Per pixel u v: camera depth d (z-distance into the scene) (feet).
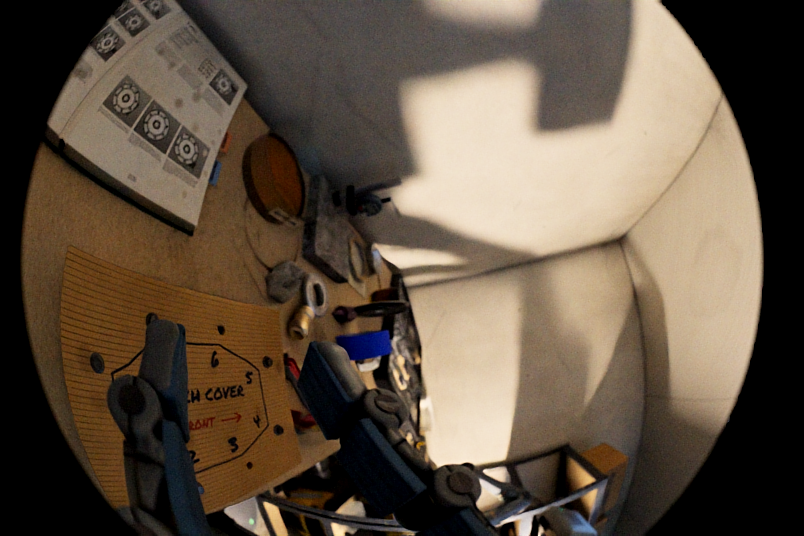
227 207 0.938
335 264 1.774
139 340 0.309
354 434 0.181
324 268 1.711
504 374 4.167
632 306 3.636
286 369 0.918
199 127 0.678
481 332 4.570
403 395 2.808
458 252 3.810
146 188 0.459
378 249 3.394
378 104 1.376
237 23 0.621
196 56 0.550
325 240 1.684
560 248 4.220
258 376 0.682
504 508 1.605
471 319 4.707
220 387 0.515
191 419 0.373
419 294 5.147
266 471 0.523
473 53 1.025
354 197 1.909
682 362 1.730
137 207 0.463
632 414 2.742
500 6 0.686
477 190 2.358
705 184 1.050
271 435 0.628
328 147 1.667
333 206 1.928
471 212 2.746
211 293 0.784
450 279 5.081
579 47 0.783
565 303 4.241
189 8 0.359
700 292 1.465
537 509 1.597
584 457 2.474
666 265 2.516
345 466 0.181
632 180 2.082
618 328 3.635
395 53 1.036
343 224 2.077
